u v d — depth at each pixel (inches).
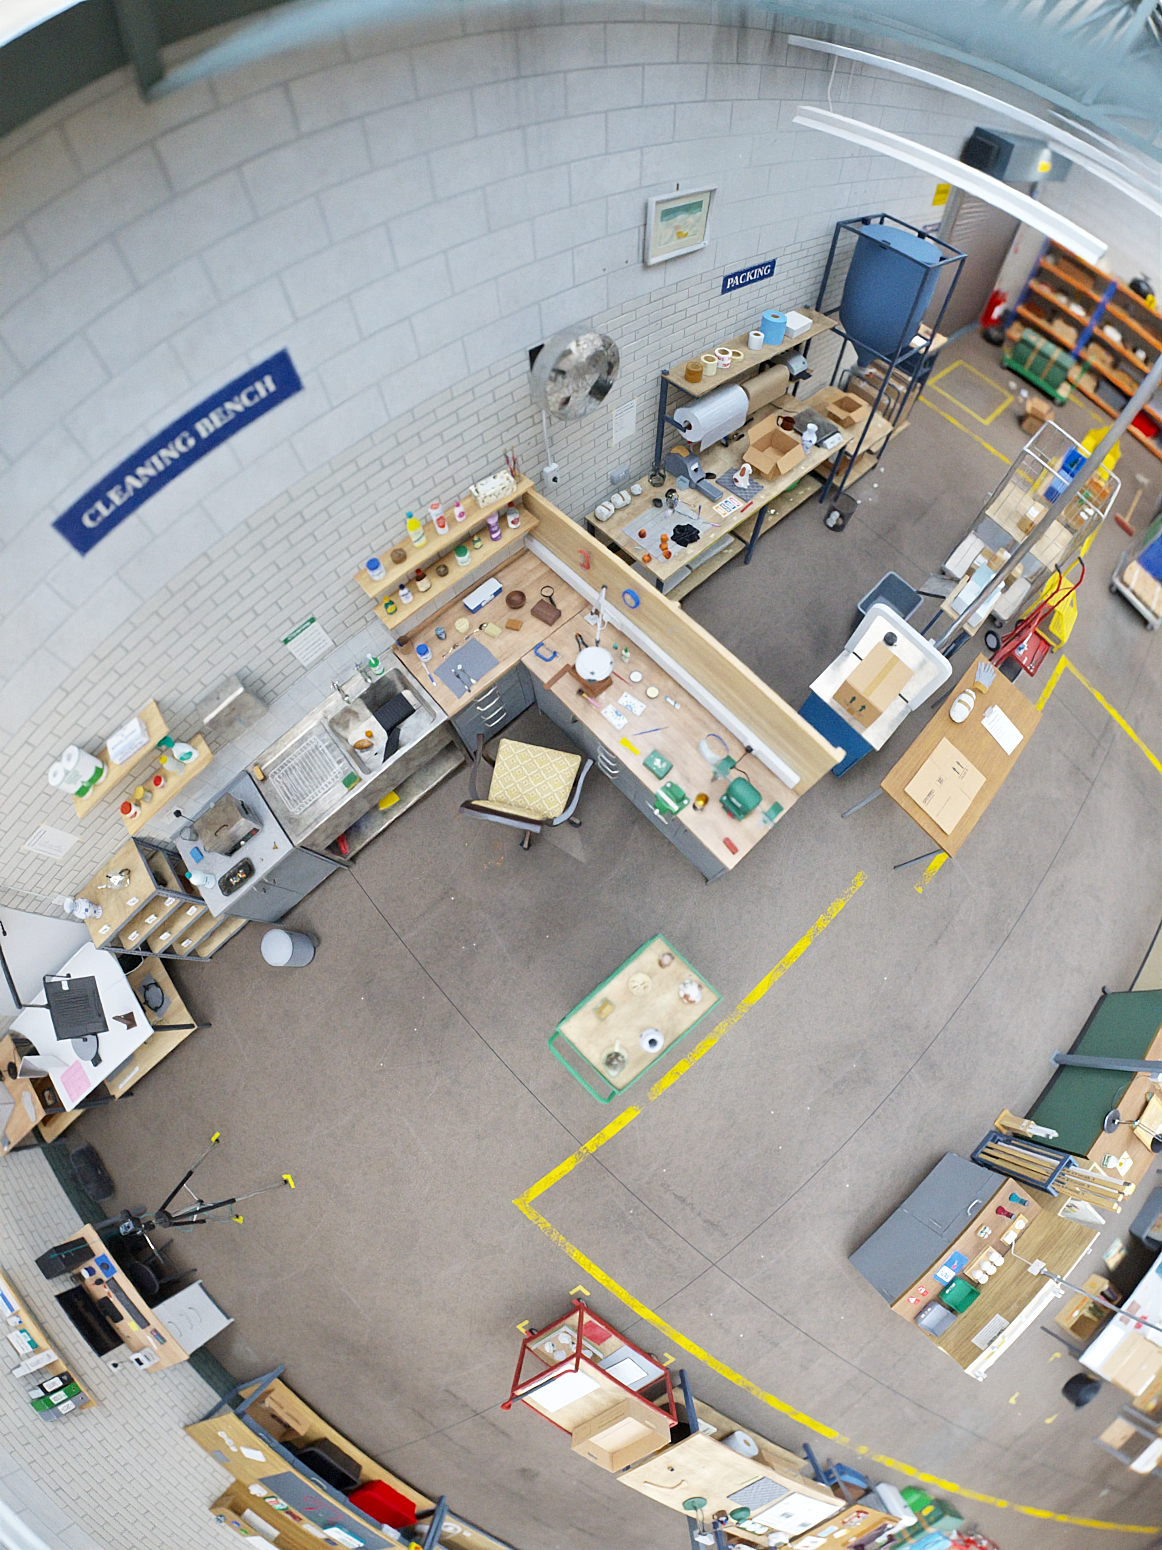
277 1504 49.78
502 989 146.85
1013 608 180.53
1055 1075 127.27
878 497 207.87
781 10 49.87
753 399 150.32
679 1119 133.01
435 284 78.21
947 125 108.21
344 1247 117.38
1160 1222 94.49
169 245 45.57
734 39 60.56
